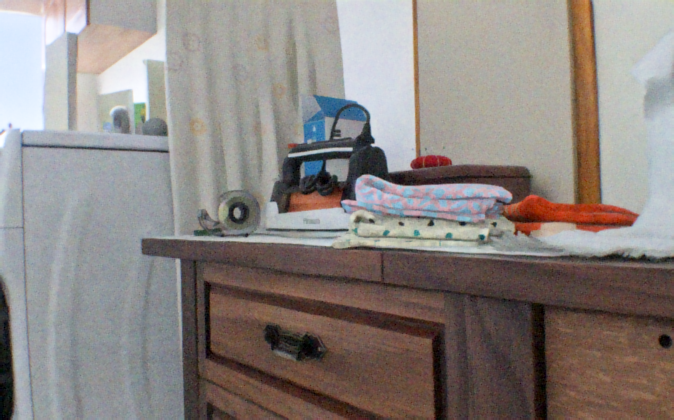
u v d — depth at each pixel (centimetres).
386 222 57.6
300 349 64.5
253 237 85.0
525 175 96.7
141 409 117.3
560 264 38.5
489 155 115.3
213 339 85.4
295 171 103.8
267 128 129.4
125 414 115.6
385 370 55.7
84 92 336.5
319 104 118.2
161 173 121.3
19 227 105.4
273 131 129.0
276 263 66.9
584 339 40.8
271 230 103.2
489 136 115.2
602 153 100.8
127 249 116.6
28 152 105.6
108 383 113.7
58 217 108.7
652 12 92.8
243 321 78.1
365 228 56.8
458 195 60.8
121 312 115.6
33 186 106.1
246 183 125.6
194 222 117.4
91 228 112.4
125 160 116.8
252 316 76.1
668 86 58.4
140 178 118.6
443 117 124.6
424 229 54.8
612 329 39.2
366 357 57.9
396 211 57.1
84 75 336.7
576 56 102.2
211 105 121.8
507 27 111.5
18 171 104.4
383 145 144.9
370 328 57.3
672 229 54.2
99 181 113.5
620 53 97.6
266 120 129.6
